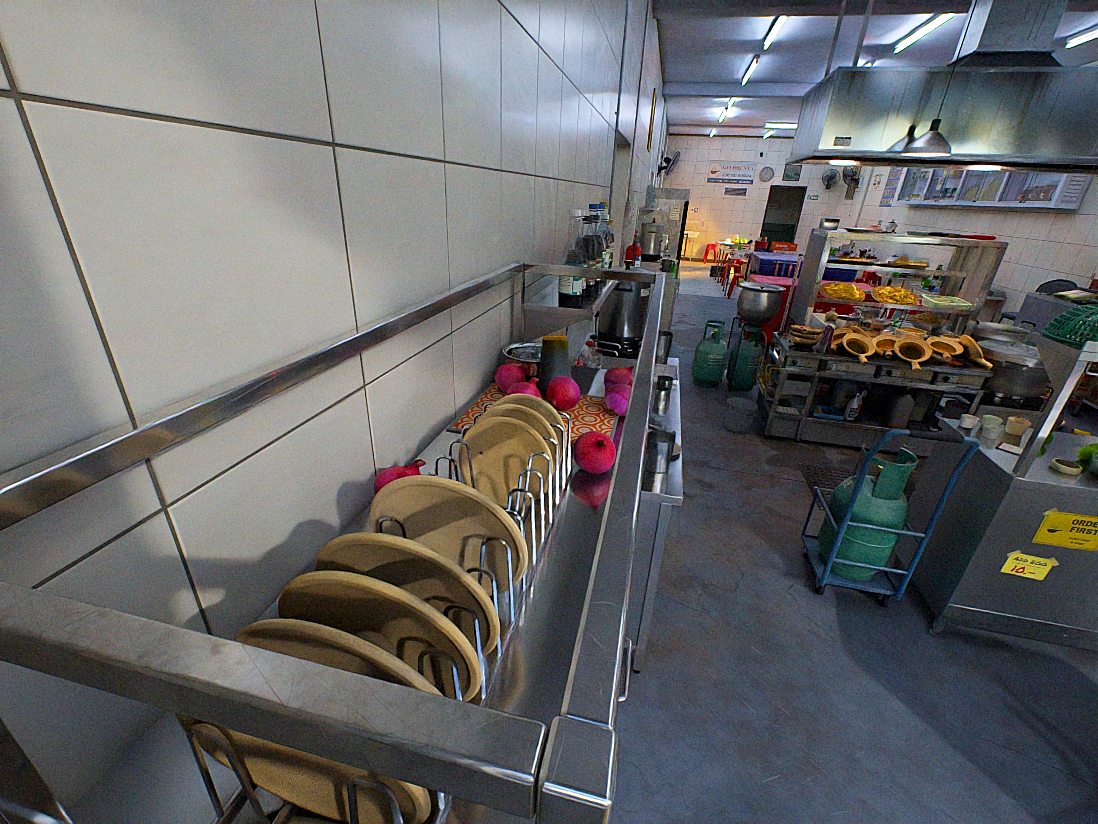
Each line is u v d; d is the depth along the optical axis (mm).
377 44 611
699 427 4008
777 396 3717
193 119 395
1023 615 1993
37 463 308
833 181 12943
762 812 1502
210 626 482
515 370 1100
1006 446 1998
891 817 1506
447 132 825
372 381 707
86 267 336
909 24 4586
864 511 2149
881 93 2706
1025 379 3322
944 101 2660
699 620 2174
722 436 3875
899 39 5006
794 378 3699
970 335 3951
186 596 449
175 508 426
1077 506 1772
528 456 706
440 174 822
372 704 176
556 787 152
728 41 5343
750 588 2368
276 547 557
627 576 241
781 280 5531
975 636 2164
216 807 350
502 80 1035
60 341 327
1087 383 4689
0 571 312
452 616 452
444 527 532
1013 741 1741
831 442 3769
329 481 637
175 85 377
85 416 348
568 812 154
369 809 347
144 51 353
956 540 2050
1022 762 1675
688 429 3963
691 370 5325
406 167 715
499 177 1097
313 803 362
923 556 2260
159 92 367
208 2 394
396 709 175
